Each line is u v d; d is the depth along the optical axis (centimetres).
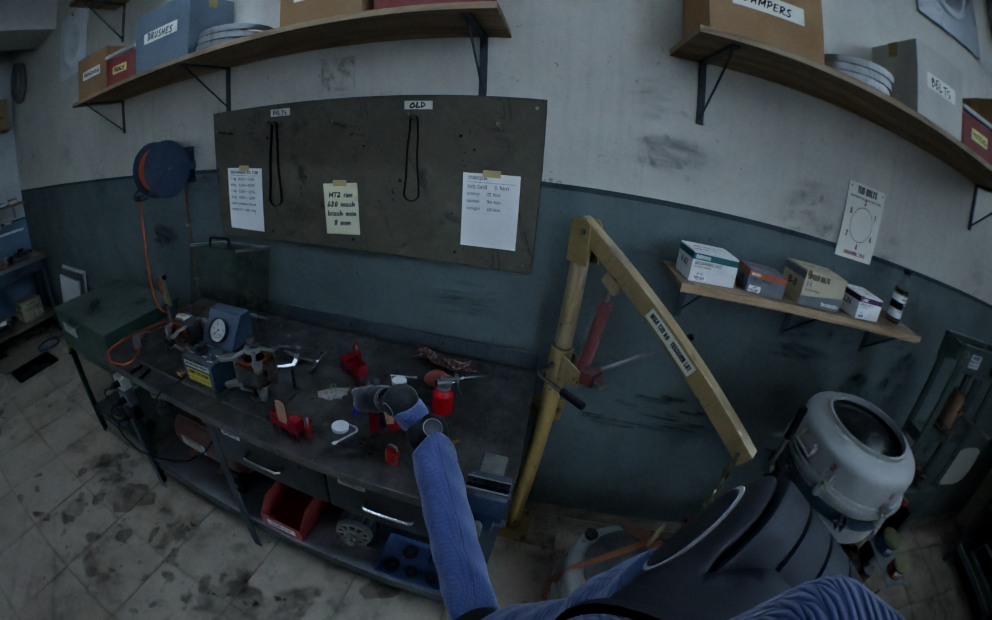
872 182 66.0
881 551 43.9
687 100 89.2
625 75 94.1
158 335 153.6
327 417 113.7
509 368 140.1
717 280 89.4
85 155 202.6
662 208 104.8
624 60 92.3
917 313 65.7
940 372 61.0
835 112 66.0
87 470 167.1
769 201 88.3
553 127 108.9
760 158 85.2
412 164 128.6
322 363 141.0
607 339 127.4
